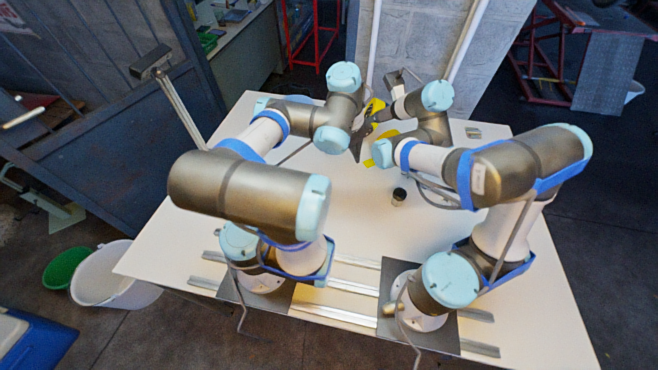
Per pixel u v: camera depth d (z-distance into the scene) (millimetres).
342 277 625
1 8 1290
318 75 2792
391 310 511
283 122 397
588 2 2343
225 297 569
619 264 1498
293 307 563
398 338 524
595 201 1782
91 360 1172
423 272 426
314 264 400
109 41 1309
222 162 262
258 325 1271
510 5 836
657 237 1613
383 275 605
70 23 1276
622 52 1932
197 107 1381
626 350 1229
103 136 1018
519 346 541
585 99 2003
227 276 598
